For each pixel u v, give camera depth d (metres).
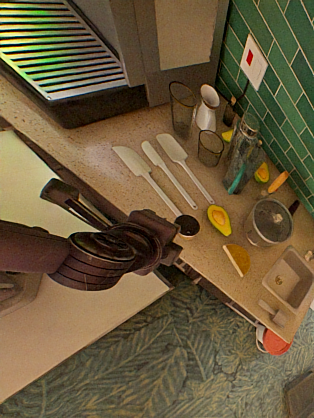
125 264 0.167
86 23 0.400
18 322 0.382
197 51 0.492
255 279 0.673
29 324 0.390
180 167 0.555
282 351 1.448
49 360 0.401
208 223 0.589
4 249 0.112
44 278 0.409
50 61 0.360
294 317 0.768
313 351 1.994
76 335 0.429
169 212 0.523
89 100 0.390
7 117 0.365
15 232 0.120
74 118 0.396
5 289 0.319
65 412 0.903
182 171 0.557
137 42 0.373
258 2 0.441
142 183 0.491
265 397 1.580
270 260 0.724
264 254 0.710
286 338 0.731
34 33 0.350
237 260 0.607
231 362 1.433
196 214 0.569
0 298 0.328
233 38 0.524
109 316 0.467
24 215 0.401
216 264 0.590
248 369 1.513
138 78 0.429
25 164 0.410
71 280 0.146
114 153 0.462
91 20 0.400
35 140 0.384
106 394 0.996
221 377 1.375
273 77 0.543
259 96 0.607
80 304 0.438
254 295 0.663
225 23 0.507
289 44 0.468
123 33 0.346
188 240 0.546
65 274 0.143
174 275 1.258
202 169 0.596
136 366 1.085
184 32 0.427
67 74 0.374
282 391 1.693
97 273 0.153
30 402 0.844
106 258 0.153
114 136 0.465
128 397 1.049
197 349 1.295
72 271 0.144
